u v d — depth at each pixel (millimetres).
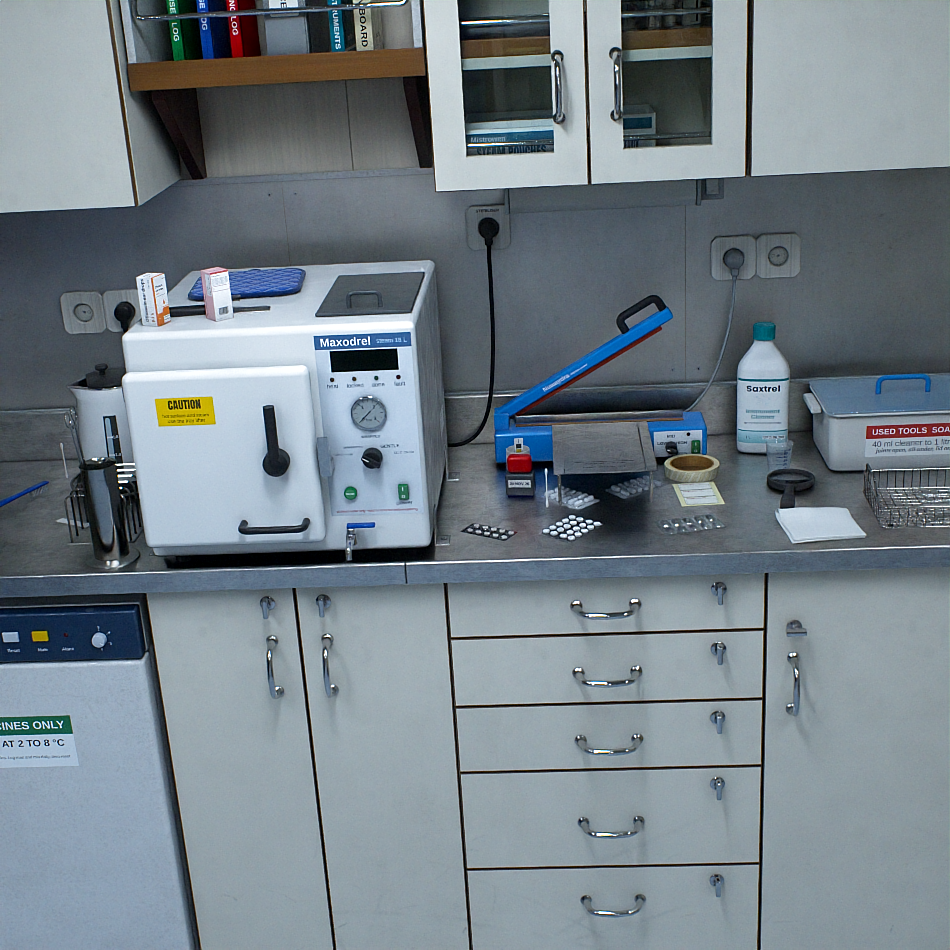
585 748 2342
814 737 2354
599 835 2391
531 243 2666
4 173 2340
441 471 2521
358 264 2547
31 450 2838
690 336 2718
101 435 2577
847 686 2317
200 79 2311
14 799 2439
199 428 2162
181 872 2514
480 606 2292
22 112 2303
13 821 2455
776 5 2195
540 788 2413
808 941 2505
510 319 2721
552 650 2316
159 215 2676
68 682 2350
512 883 2486
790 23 2204
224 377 2131
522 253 2673
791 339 2712
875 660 2298
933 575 2239
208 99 2597
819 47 2215
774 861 2447
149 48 2388
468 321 2726
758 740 2361
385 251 2683
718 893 2442
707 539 2292
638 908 2457
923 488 2421
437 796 2427
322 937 2545
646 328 2580
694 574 2225
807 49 2217
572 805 2422
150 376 2139
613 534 2332
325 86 2580
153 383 2139
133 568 2310
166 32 2499
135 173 2352
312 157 2628
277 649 2336
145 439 2172
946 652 2287
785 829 2422
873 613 2268
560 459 2483
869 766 2370
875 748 2357
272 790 2436
